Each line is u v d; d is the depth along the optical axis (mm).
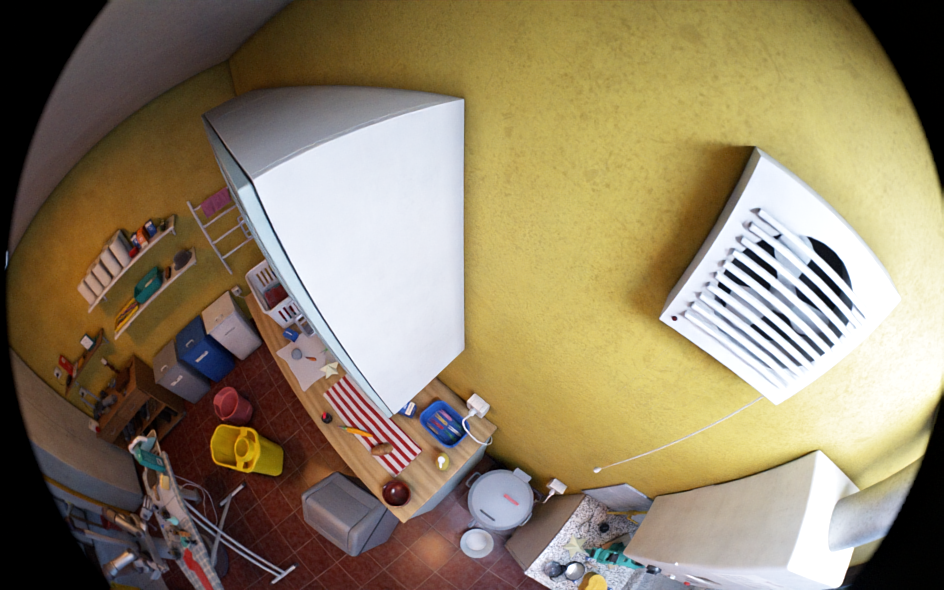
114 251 874
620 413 557
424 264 514
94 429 682
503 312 635
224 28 355
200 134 1255
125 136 695
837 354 135
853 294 105
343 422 1220
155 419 1545
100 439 780
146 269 1296
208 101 1157
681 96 189
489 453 1865
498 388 936
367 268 407
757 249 177
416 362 699
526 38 246
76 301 659
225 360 2063
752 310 229
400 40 345
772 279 176
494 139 377
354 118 304
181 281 1651
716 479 434
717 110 172
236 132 351
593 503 1019
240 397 1839
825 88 69
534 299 536
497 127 360
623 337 434
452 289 645
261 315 1575
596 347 494
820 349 160
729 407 336
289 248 285
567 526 957
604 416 607
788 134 129
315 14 396
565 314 501
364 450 1145
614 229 340
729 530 284
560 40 227
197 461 1513
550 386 693
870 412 108
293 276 311
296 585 1078
